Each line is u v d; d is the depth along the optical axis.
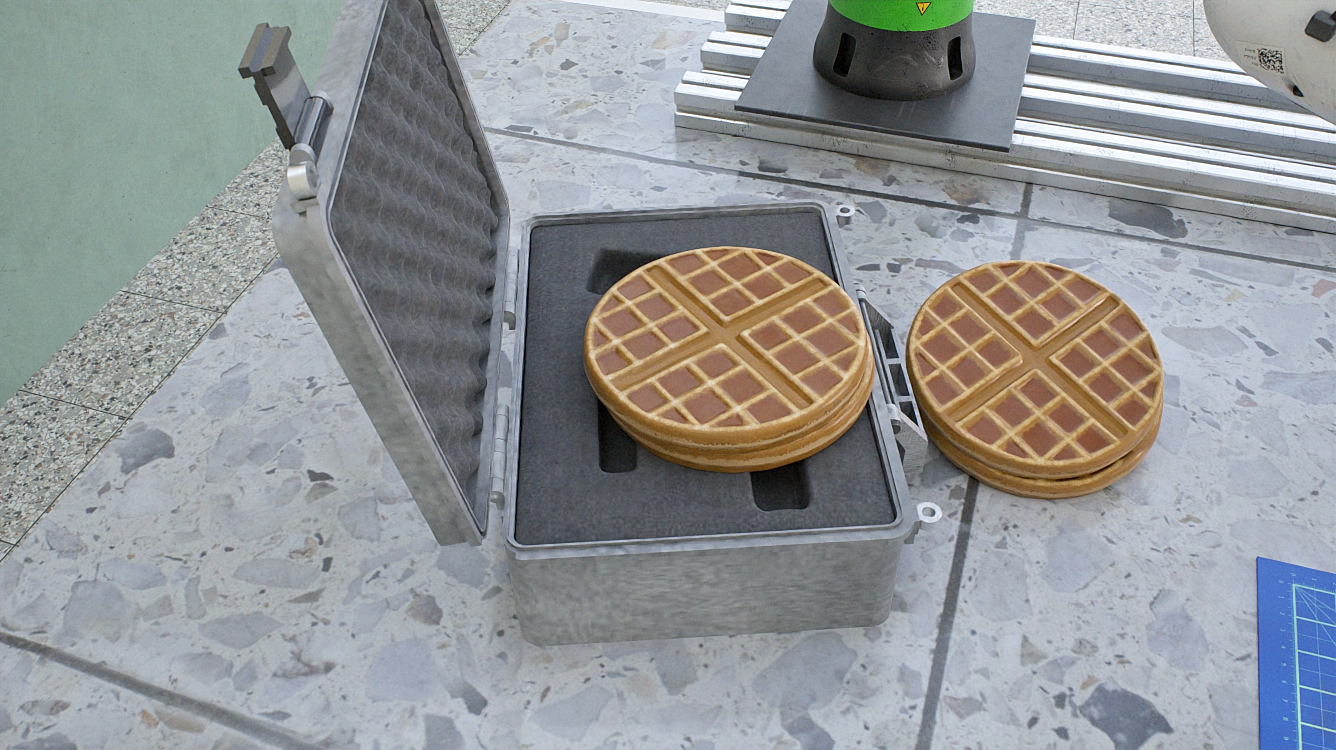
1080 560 0.743
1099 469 0.768
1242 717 0.659
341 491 0.802
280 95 0.501
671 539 0.645
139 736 0.668
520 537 0.657
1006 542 0.756
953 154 1.055
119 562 0.761
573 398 0.734
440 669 0.697
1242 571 0.733
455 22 3.117
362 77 0.576
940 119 1.043
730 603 0.687
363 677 0.694
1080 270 0.956
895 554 0.666
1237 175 0.980
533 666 0.697
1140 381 0.787
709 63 1.176
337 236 0.525
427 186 0.675
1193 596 0.721
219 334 0.925
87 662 0.705
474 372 0.717
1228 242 0.979
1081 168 1.027
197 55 2.398
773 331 0.720
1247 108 1.058
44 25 2.001
